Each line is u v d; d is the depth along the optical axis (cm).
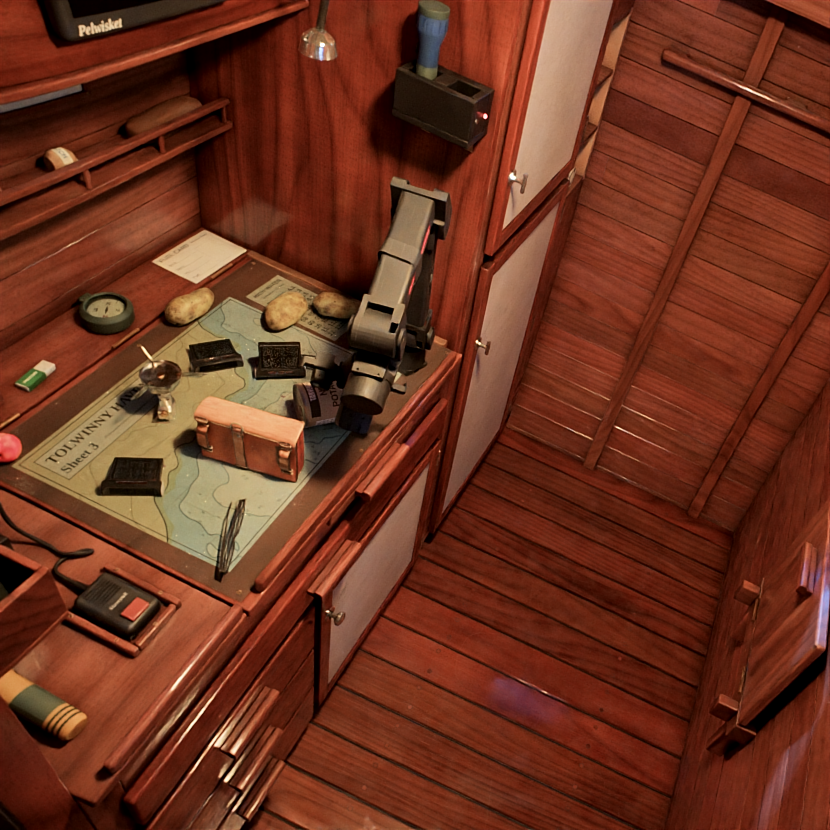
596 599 224.3
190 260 150.1
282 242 154.0
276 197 147.2
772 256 206.2
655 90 188.8
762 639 156.3
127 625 95.8
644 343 232.8
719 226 205.6
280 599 120.7
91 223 129.3
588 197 212.7
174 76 132.9
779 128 185.1
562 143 163.3
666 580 236.8
